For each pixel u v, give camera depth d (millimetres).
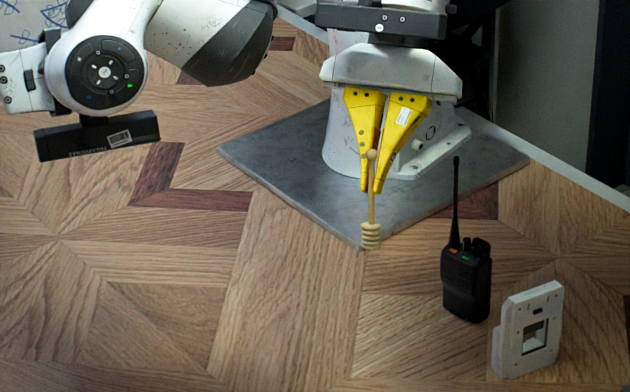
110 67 1187
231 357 1626
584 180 1950
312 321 1684
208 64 1253
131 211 1896
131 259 1799
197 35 1242
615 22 3006
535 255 1794
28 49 1308
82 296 1730
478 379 1584
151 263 1791
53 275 1768
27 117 2119
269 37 1276
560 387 1567
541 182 1943
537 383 1575
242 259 1798
